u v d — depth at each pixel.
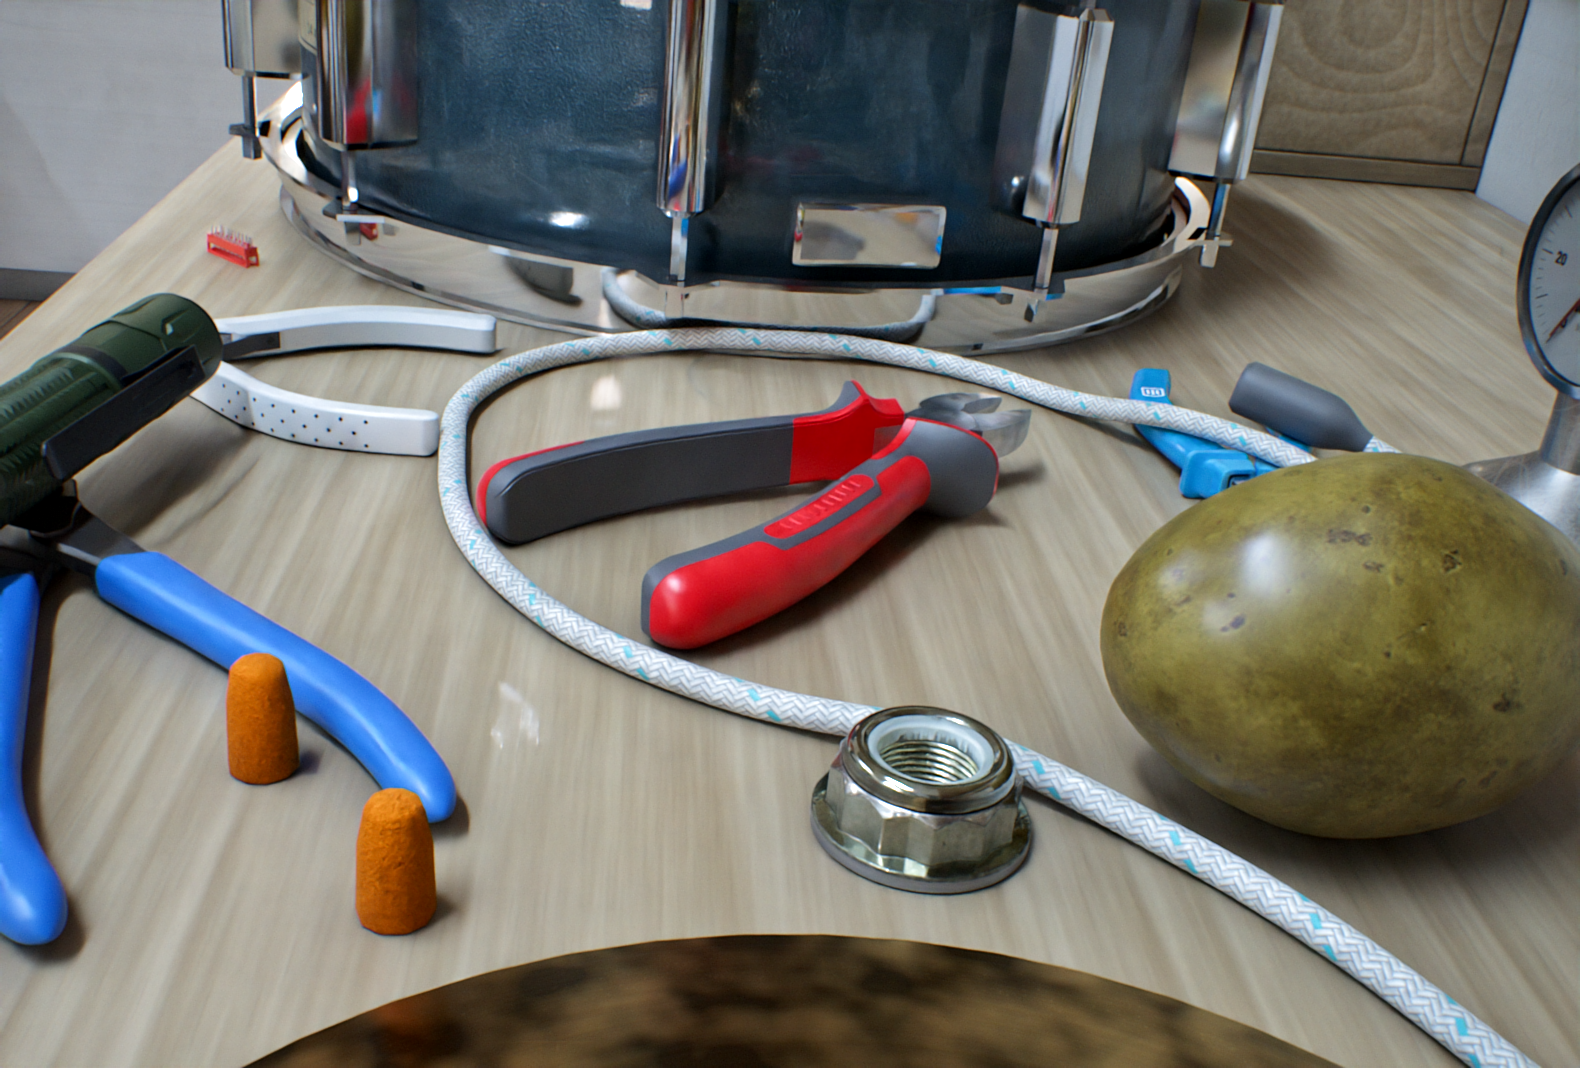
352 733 0.295
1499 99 0.843
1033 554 0.409
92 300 0.514
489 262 0.525
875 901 0.278
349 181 0.532
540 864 0.279
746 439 0.412
